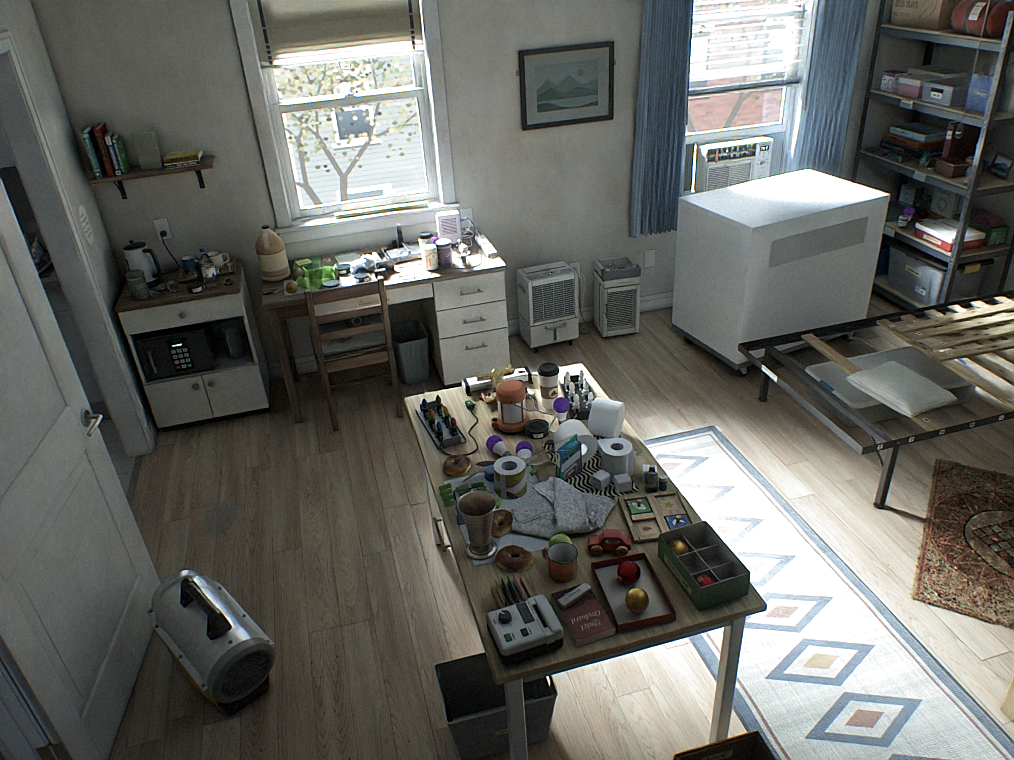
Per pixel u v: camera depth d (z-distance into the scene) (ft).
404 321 15.778
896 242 16.148
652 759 8.022
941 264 15.037
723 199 14.089
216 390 13.805
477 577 7.115
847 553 10.400
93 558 8.589
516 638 6.185
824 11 14.396
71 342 13.583
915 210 16.364
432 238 13.593
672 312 15.555
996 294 14.187
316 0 12.591
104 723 8.374
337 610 10.100
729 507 11.341
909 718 8.198
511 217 15.303
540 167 14.961
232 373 13.730
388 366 14.467
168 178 13.262
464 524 7.758
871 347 15.178
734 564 6.828
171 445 13.731
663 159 15.151
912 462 11.990
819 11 14.457
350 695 8.947
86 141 12.109
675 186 15.592
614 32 14.083
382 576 10.591
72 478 8.371
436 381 15.099
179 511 12.092
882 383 11.288
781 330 14.172
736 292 13.542
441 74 13.586
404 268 13.727
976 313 13.516
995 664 8.725
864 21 14.716
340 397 14.803
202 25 12.290
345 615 10.017
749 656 9.042
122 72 12.305
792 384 14.183
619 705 8.607
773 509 11.243
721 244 13.566
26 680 7.027
